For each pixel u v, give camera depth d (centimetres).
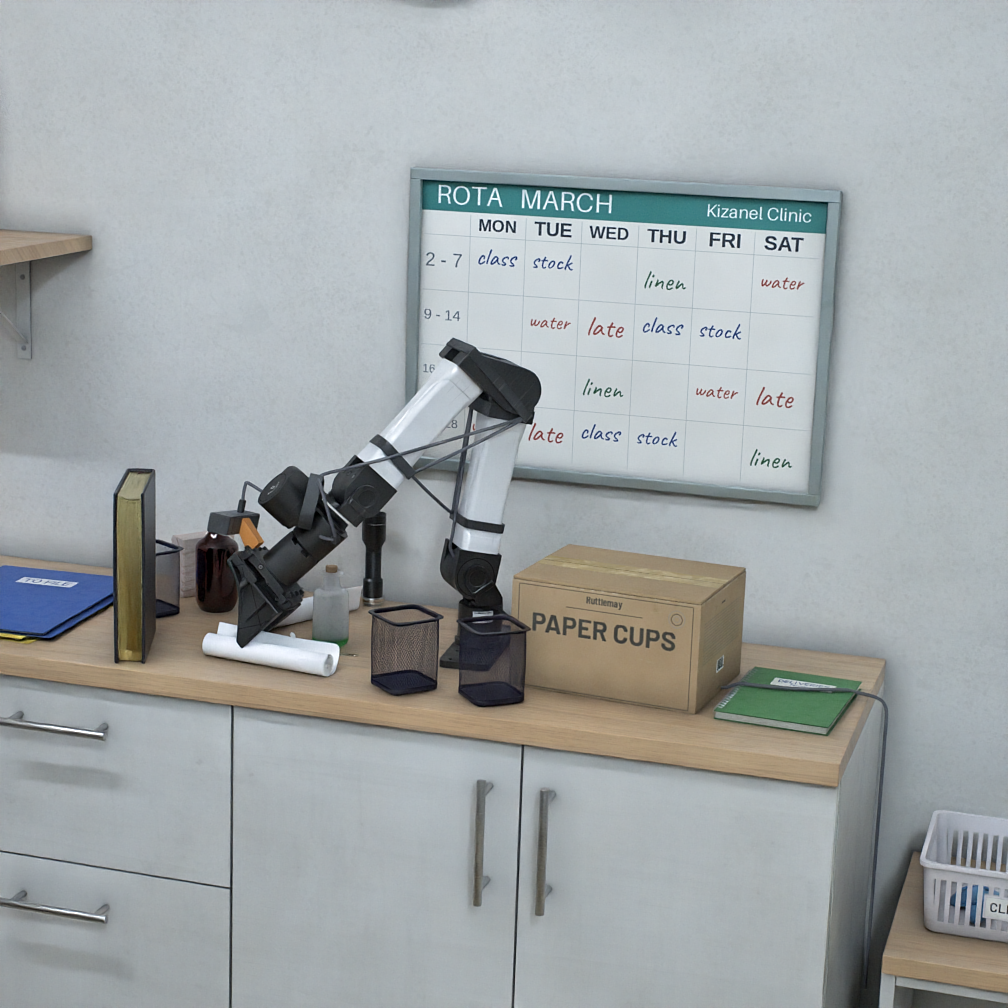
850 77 277.2
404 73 295.4
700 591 264.6
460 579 280.8
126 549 272.6
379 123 298.0
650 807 256.2
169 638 287.6
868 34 275.4
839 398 286.4
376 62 296.3
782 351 286.6
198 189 308.4
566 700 266.8
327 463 311.2
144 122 308.8
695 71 283.2
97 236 314.8
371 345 305.2
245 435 314.2
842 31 276.3
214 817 274.9
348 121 299.3
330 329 306.7
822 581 292.3
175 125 307.4
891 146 277.5
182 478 318.9
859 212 280.5
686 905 257.4
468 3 290.6
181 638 287.8
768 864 253.1
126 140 310.2
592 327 293.9
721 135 283.9
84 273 316.7
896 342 282.5
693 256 287.6
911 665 291.0
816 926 252.9
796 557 292.7
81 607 297.0
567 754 258.1
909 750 293.5
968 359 280.1
